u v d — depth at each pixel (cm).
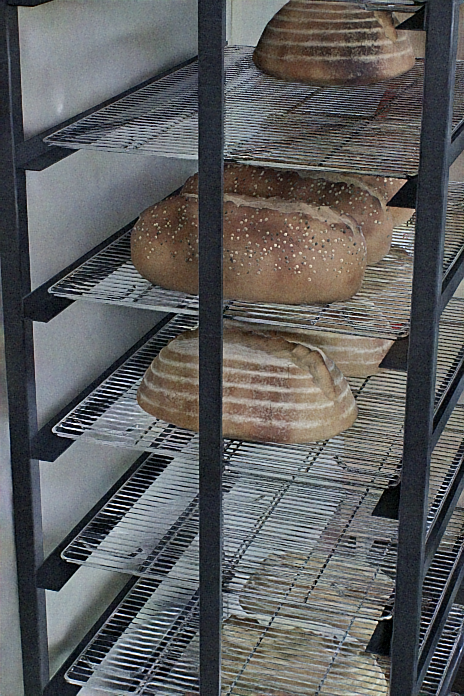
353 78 171.5
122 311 192.5
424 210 134.4
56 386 175.5
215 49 136.6
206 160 140.8
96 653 181.8
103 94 177.6
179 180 206.5
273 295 150.2
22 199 149.6
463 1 144.3
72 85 168.9
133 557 167.5
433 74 129.7
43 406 172.7
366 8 137.9
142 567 165.9
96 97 175.8
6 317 153.9
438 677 205.4
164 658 177.6
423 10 138.6
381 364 142.0
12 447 159.6
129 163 188.2
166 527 220.4
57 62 164.4
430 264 136.1
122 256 166.4
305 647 193.9
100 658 177.1
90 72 173.2
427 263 136.2
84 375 183.2
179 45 199.7
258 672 174.6
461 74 183.0
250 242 148.5
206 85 138.1
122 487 183.7
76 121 157.3
